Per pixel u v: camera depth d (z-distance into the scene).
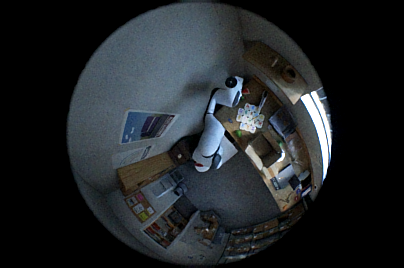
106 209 0.537
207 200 2.396
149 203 1.775
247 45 0.421
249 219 1.754
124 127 0.481
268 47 0.266
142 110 0.501
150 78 0.361
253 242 0.986
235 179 1.932
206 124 0.449
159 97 0.520
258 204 1.643
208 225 2.266
